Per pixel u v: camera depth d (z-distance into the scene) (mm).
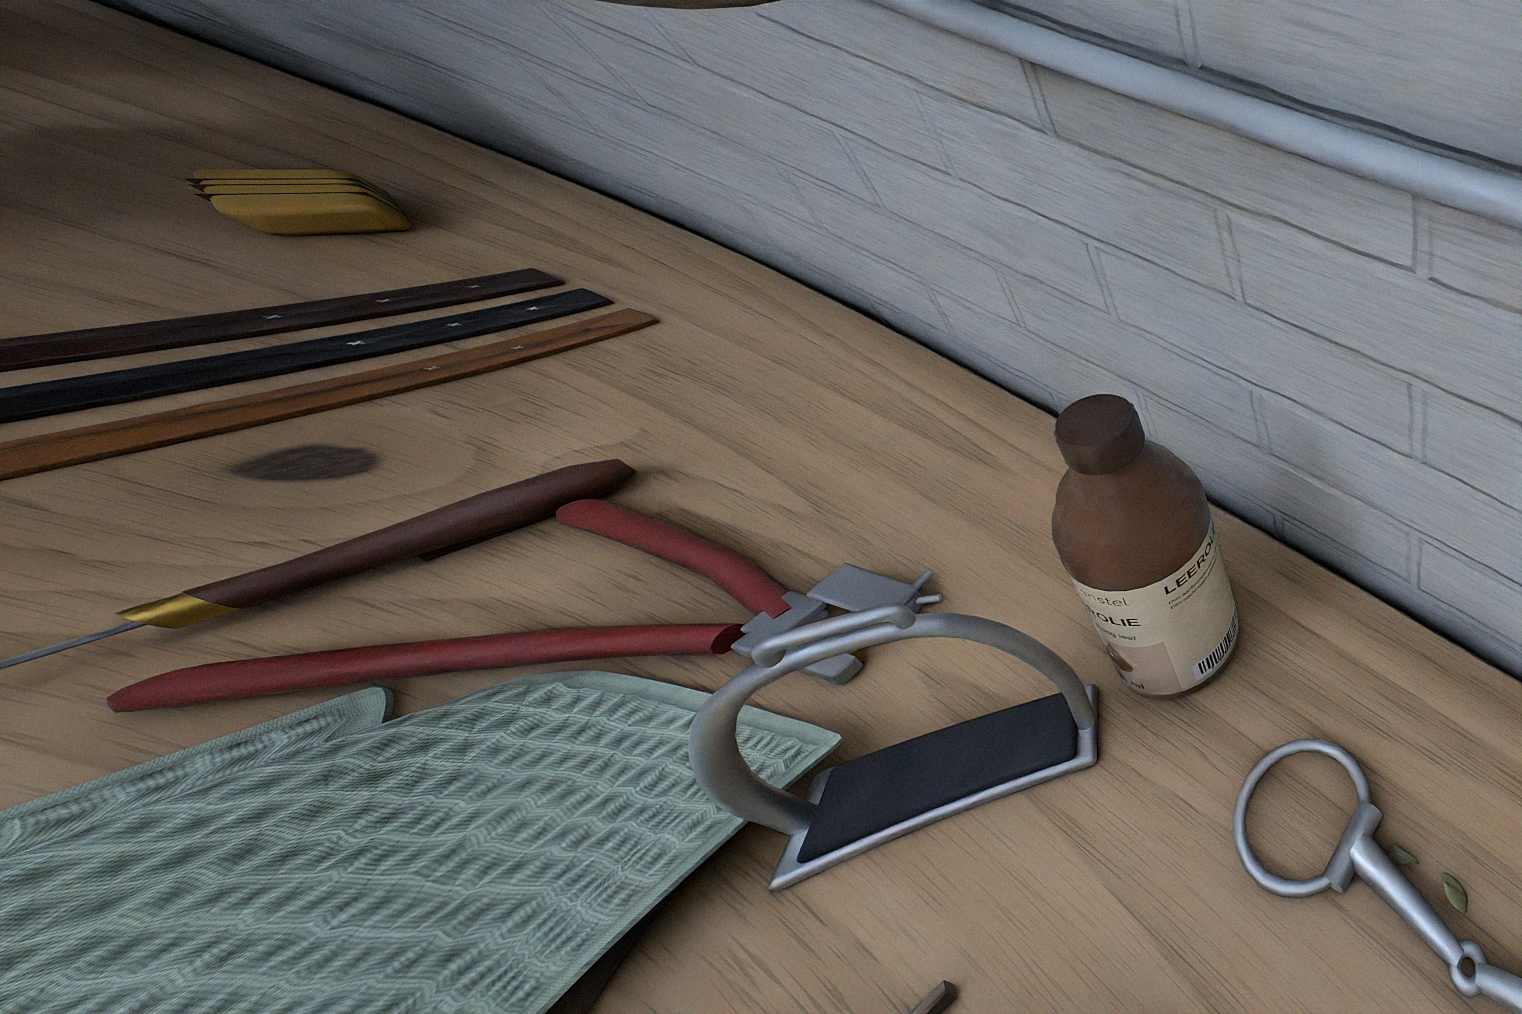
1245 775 437
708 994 399
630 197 846
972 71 421
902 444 608
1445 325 342
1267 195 354
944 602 513
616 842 437
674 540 536
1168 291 448
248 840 458
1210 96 314
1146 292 462
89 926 449
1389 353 374
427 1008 413
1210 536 411
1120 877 406
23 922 448
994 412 631
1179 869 407
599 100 708
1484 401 358
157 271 729
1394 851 403
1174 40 329
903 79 462
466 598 536
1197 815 424
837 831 416
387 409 639
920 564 533
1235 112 309
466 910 432
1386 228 326
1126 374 542
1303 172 333
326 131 865
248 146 839
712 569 522
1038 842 418
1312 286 375
